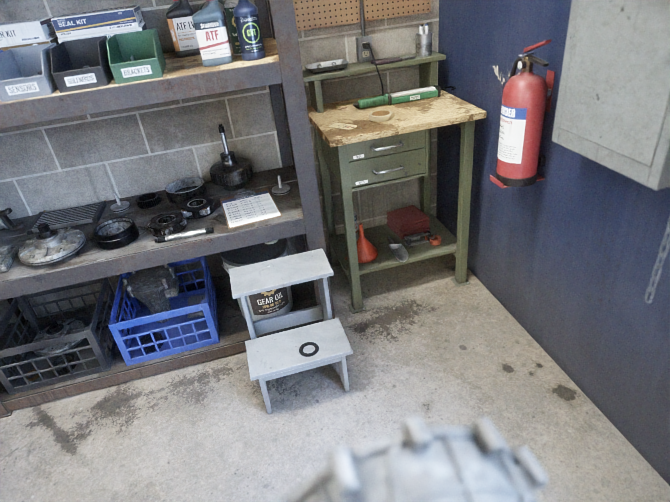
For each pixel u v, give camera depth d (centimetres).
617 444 167.0
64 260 186.6
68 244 186.3
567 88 139.9
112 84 157.6
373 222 282.6
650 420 155.0
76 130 216.4
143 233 199.4
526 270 207.1
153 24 203.9
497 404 186.1
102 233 197.5
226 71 161.7
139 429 192.9
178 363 217.3
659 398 149.2
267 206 208.6
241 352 225.2
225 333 227.2
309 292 248.3
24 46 173.7
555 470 161.3
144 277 229.5
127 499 167.6
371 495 58.2
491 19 191.4
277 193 217.7
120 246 189.8
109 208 224.6
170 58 192.3
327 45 226.6
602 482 156.2
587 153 138.0
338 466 58.9
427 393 194.0
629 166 124.3
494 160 212.7
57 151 218.7
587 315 174.1
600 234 158.5
